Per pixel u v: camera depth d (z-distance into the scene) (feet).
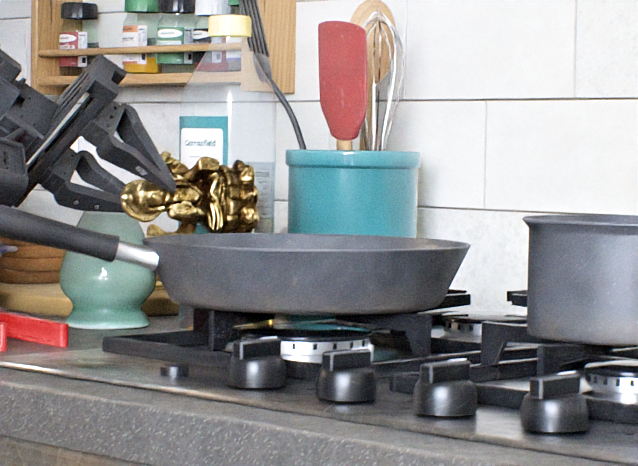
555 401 3.392
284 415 3.704
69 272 5.373
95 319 5.361
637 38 5.357
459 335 4.990
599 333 3.698
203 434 3.699
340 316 4.467
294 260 4.175
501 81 5.706
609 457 3.194
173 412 3.762
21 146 4.649
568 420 3.389
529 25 5.628
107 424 3.908
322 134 6.243
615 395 3.831
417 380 3.901
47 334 4.947
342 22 5.416
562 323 3.748
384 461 3.361
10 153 4.621
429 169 5.915
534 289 3.834
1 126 4.749
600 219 4.097
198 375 4.193
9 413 4.147
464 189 5.816
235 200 5.012
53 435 4.037
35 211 7.349
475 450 3.310
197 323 4.824
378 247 4.880
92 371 4.235
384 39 5.914
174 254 4.317
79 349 4.836
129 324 5.377
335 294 4.222
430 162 5.912
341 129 5.493
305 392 3.931
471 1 5.784
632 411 3.525
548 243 3.774
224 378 4.146
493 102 5.730
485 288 5.761
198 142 5.241
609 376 3.819
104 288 5.333
